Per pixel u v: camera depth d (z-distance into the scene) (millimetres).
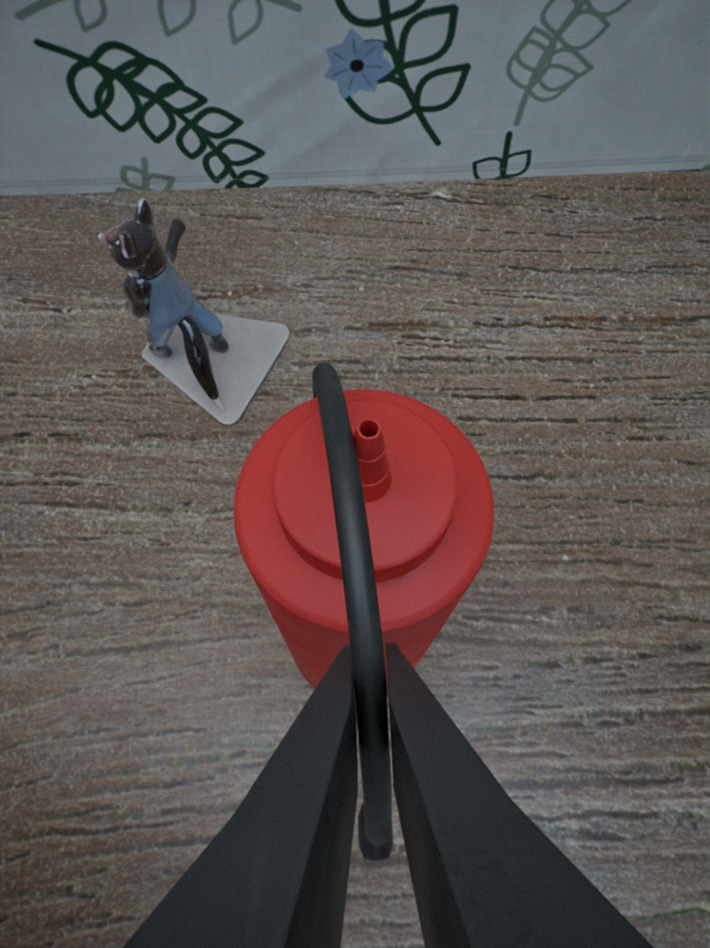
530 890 66
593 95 347
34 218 371
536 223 378
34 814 260
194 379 332
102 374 334
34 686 277
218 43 308
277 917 64
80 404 328
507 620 292
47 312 348
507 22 309
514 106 349
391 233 373
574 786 268
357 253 367
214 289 356
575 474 320
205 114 340
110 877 252
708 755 273
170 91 327
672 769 271
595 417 332
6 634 285
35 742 269
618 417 332
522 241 373
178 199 379
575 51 325
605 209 383
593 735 275
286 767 84
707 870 258
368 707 103
